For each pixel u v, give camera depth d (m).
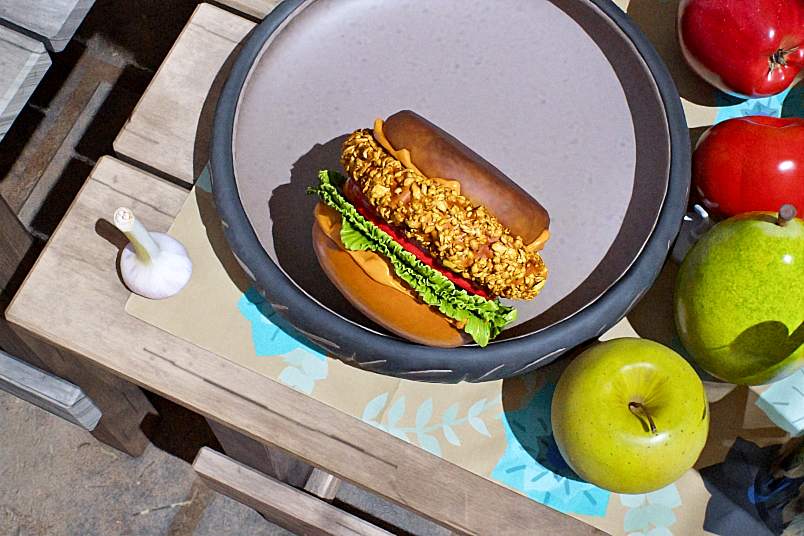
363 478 0.613
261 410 0.625
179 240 0.658
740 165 0.607
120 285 0.649
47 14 0.676
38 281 0.650
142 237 0.595
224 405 0.625
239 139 0.652
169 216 0.665
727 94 0.695
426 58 0.681
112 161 0.677
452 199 0.514
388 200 0.518
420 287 0.522
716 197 0.621
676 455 0.547
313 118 0.666
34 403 1.108
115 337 0.639
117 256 0.656
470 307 0.530
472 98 0.670
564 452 0.571
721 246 0.572
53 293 0.647
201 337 0.638
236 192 0.614
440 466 0.615
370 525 0.999
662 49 0.706
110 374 1.156
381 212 0.523
